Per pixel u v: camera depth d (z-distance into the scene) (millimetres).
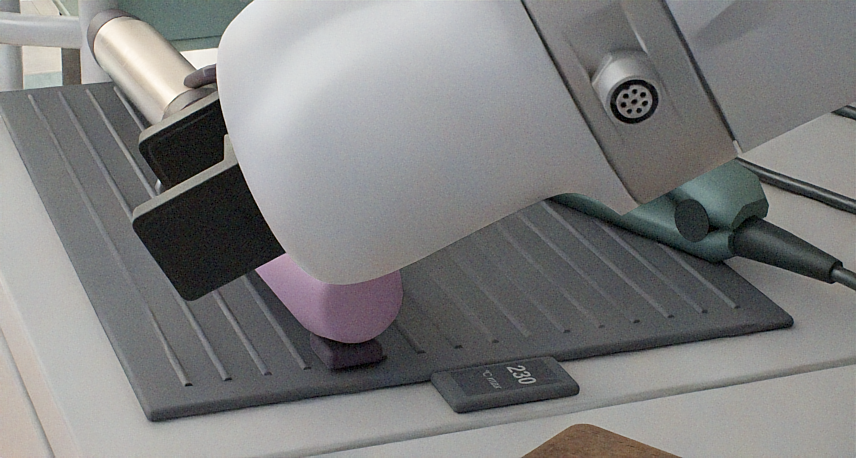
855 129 801
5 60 1106
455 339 596
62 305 623
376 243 331
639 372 589
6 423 663
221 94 341
